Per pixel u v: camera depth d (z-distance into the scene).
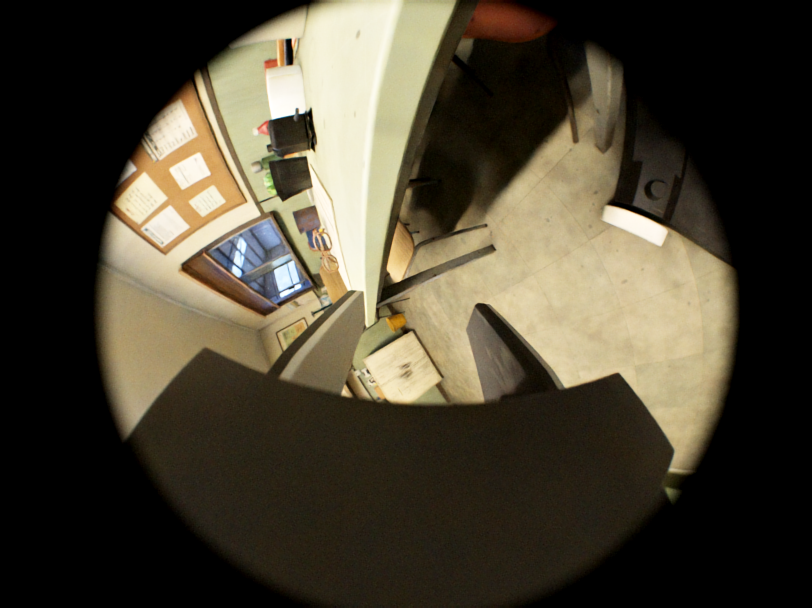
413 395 2.036
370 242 0.135
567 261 0.454
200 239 0.466
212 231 0.516
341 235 0.199
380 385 1.968
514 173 0.446
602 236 0.298
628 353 0.303
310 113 0.084
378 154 0.062
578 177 0.268
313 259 1.590
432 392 2.503
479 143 0.464
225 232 0.609
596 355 0.444
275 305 1.694
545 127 0.239
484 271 0.862
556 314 0.584
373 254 0.157
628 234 0.214
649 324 0.214
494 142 0.416
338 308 0.054
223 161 0.277
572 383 0.588
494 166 0.490
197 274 0.587
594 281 0.384
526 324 0.761
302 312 2.263
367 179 0.074
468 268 0.958
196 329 0.698
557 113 0.174
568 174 0.290
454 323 1.387
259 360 1.639
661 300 0.162
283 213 0.882
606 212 0.205
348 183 0.094
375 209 0.101
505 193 0.531
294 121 0.081
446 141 0.568
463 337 1.364
